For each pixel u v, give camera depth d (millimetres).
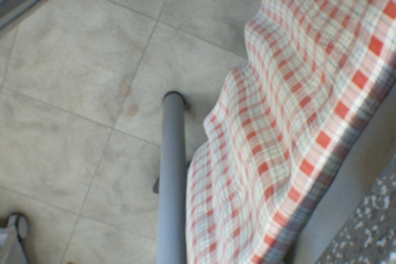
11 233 1136
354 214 182
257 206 381
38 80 1070
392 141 842
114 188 1222
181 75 1082
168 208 687
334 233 918
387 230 159
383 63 292
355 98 306
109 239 1306
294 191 341
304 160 335
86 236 1298
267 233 359
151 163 1191
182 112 1020
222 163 539
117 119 1128
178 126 938
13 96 1085
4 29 590
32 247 1312
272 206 356
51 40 1026
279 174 378
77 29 1018
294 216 344
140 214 1267
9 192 1217
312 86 375
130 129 1142
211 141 604
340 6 362
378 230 164
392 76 293
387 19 287
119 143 1159
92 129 1137
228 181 499
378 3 298
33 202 1235
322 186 332
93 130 1139
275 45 482
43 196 1226
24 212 1250
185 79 1087
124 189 1225
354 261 170
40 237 1295
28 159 1170
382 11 292
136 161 1186
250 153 421
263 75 496
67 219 1266
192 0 1000
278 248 360
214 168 549
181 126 949
